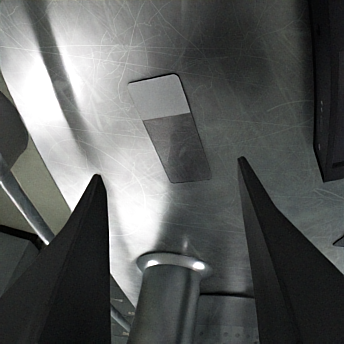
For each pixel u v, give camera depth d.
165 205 0.185
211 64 0.128
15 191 0.143
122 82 0.143
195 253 0.214
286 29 0.112
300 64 0.117
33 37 0.143
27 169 1.727
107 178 0.184
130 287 0.292
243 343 0.199
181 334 0.164
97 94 0.151
